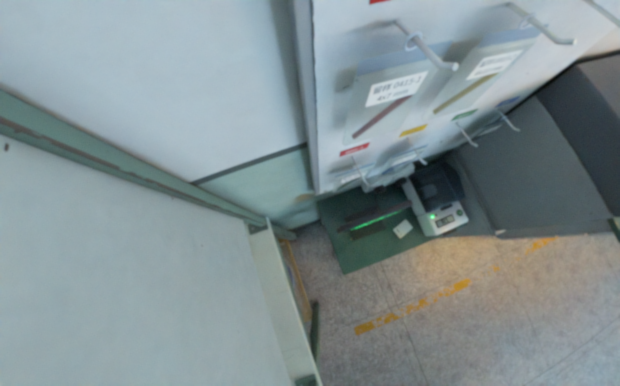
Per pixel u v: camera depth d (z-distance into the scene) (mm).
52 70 107
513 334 1223
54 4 80
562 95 362
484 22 166
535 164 468
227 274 325
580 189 383
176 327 182
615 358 1112
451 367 1192
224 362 229
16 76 99
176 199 259
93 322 114
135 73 134
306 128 271
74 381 91
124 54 119
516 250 1377
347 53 161
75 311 106
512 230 1181
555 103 380
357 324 1295
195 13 115
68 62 108
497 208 630
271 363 350
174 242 227
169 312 181
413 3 133
